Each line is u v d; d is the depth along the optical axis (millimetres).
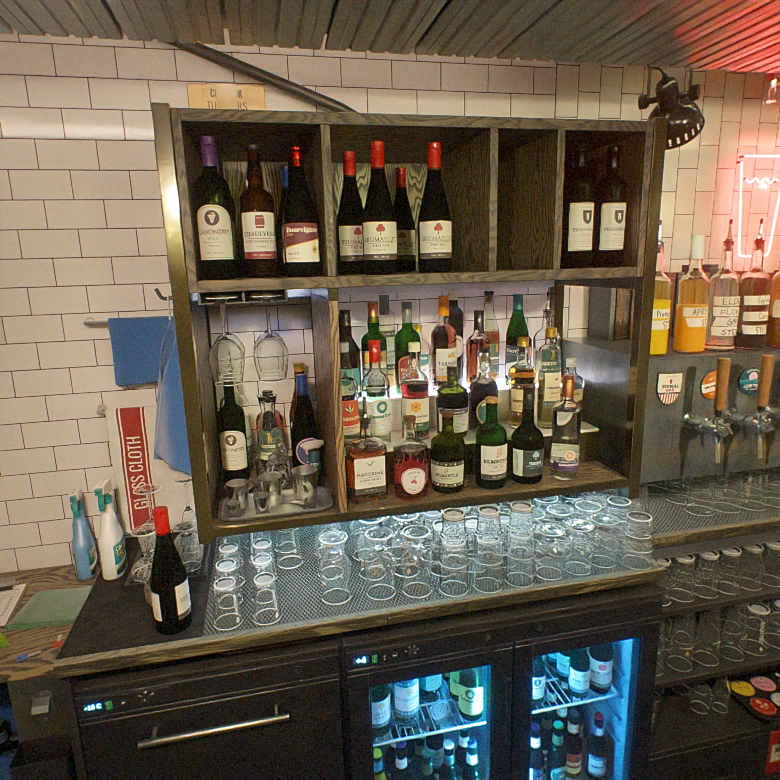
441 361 1743
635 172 1439
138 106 1565
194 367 1270
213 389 1734
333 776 1485
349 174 1422
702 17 1056
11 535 1729
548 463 1706
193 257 1225
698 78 1903
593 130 1361
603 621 1573
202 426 1310
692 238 1558
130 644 1291
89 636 1323
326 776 1480
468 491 1537
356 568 1586
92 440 1723
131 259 1642
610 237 1463
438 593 1456
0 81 1485
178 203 1194
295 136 1336
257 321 1755
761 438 1544
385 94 1699
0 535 1722
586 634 1570
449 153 1584
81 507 1677
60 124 1534
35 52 1489
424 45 1155
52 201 1568
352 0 949
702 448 1647
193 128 1233
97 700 1298
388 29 1071
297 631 1341
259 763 1428
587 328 2009
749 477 1864
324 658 1406
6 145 1518
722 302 1586
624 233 1500
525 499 1533
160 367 1429
